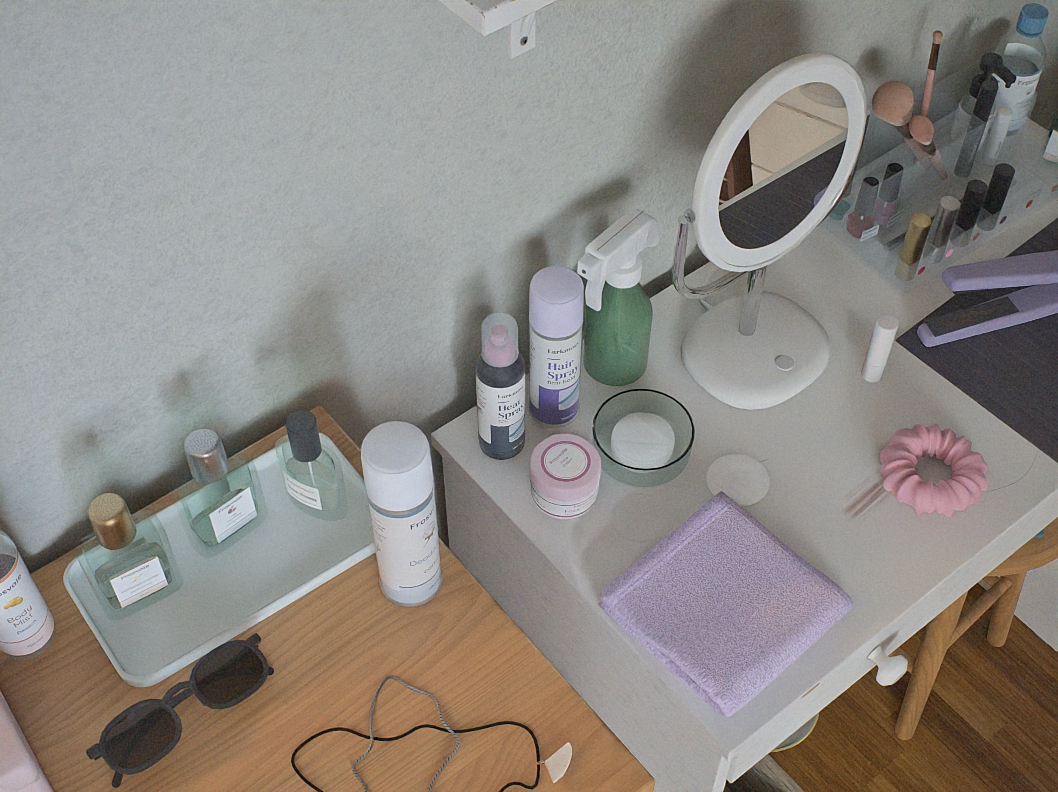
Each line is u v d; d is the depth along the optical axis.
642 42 1.172
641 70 1.196
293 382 1.161
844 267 1.435
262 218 1.015
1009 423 1.310
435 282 1.199
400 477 0.926
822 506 1.256
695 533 1.212
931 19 1.464
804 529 1.241
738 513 1.224
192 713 1.002
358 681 1.017
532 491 1.245
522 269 1.271
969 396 1.331
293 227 1.042
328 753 0.984
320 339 1.148
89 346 0.986
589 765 0.979
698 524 1.217
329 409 1.217
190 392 1.086
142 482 1.118
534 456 1.229
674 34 1.193
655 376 1.347
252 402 1.143
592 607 1.194
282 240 1.044
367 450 0.933
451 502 1.382
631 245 1.213
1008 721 1.928
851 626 1.182
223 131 0.939
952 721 1.928
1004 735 1.916
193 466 1.009
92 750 0.953
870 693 1.954
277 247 1.045
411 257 1.156
